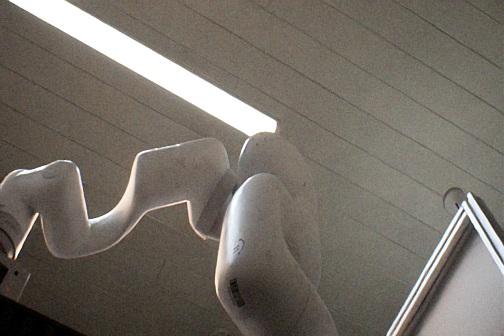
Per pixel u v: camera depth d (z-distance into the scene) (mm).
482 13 1957
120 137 2060
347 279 2254
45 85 1997
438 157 2110
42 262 2202
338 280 2258
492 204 2172
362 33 1968
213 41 1965
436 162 2116
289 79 2010
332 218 2174
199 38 1961
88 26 1872
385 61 1999
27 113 2026
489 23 1968
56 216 910
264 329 621
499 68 2017
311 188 875
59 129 2046
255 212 683
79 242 946
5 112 2023
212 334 2297
